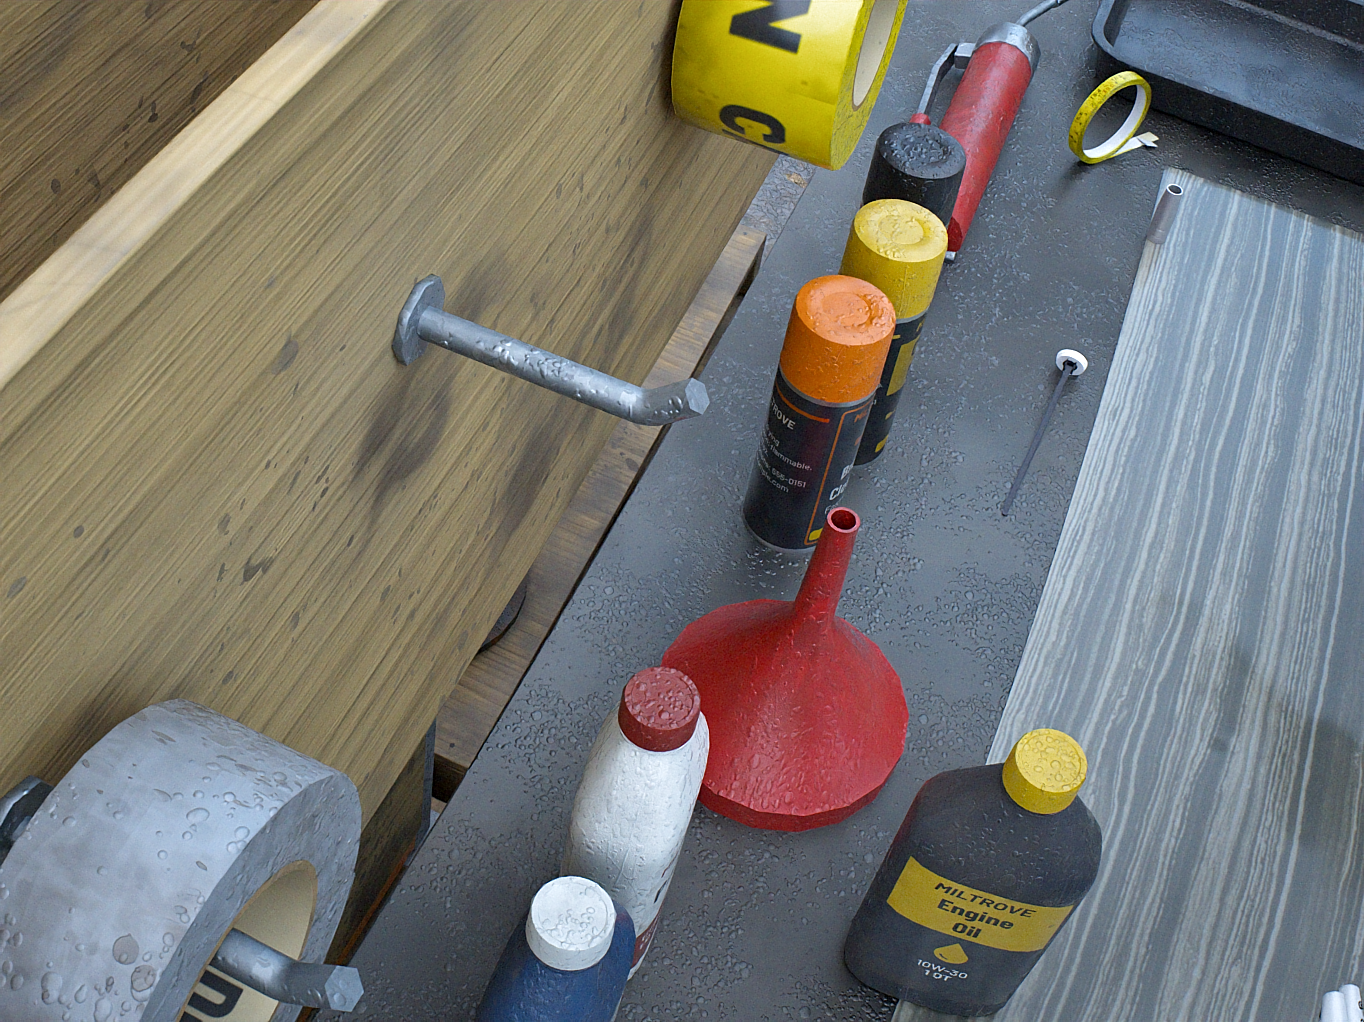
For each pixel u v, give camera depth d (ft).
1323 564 3.606
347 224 1.588
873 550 3.656
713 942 2.939
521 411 2.393
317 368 1.640
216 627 1.626
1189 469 3.835
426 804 5.607
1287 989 2.806
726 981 2.878
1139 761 3.219
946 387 4.044
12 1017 1.178
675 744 2.479
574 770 3.223
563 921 2.204
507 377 2.267
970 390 4.038
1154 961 2.872
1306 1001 2.783
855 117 2.526
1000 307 4.267
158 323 1.310
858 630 3.489
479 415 2.206
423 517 2.134
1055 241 4.472
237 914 1.282
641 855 2.517
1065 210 4.575
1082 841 2.447
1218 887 2.987
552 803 3.165
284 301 1.515
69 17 2.152
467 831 3.114
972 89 4.690
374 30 1.495
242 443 1.535
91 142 2.302
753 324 4.200
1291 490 3.782
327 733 2.079
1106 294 4.313
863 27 2.343
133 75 2.343
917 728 3.299
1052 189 4.644
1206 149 4.812
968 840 2.478
